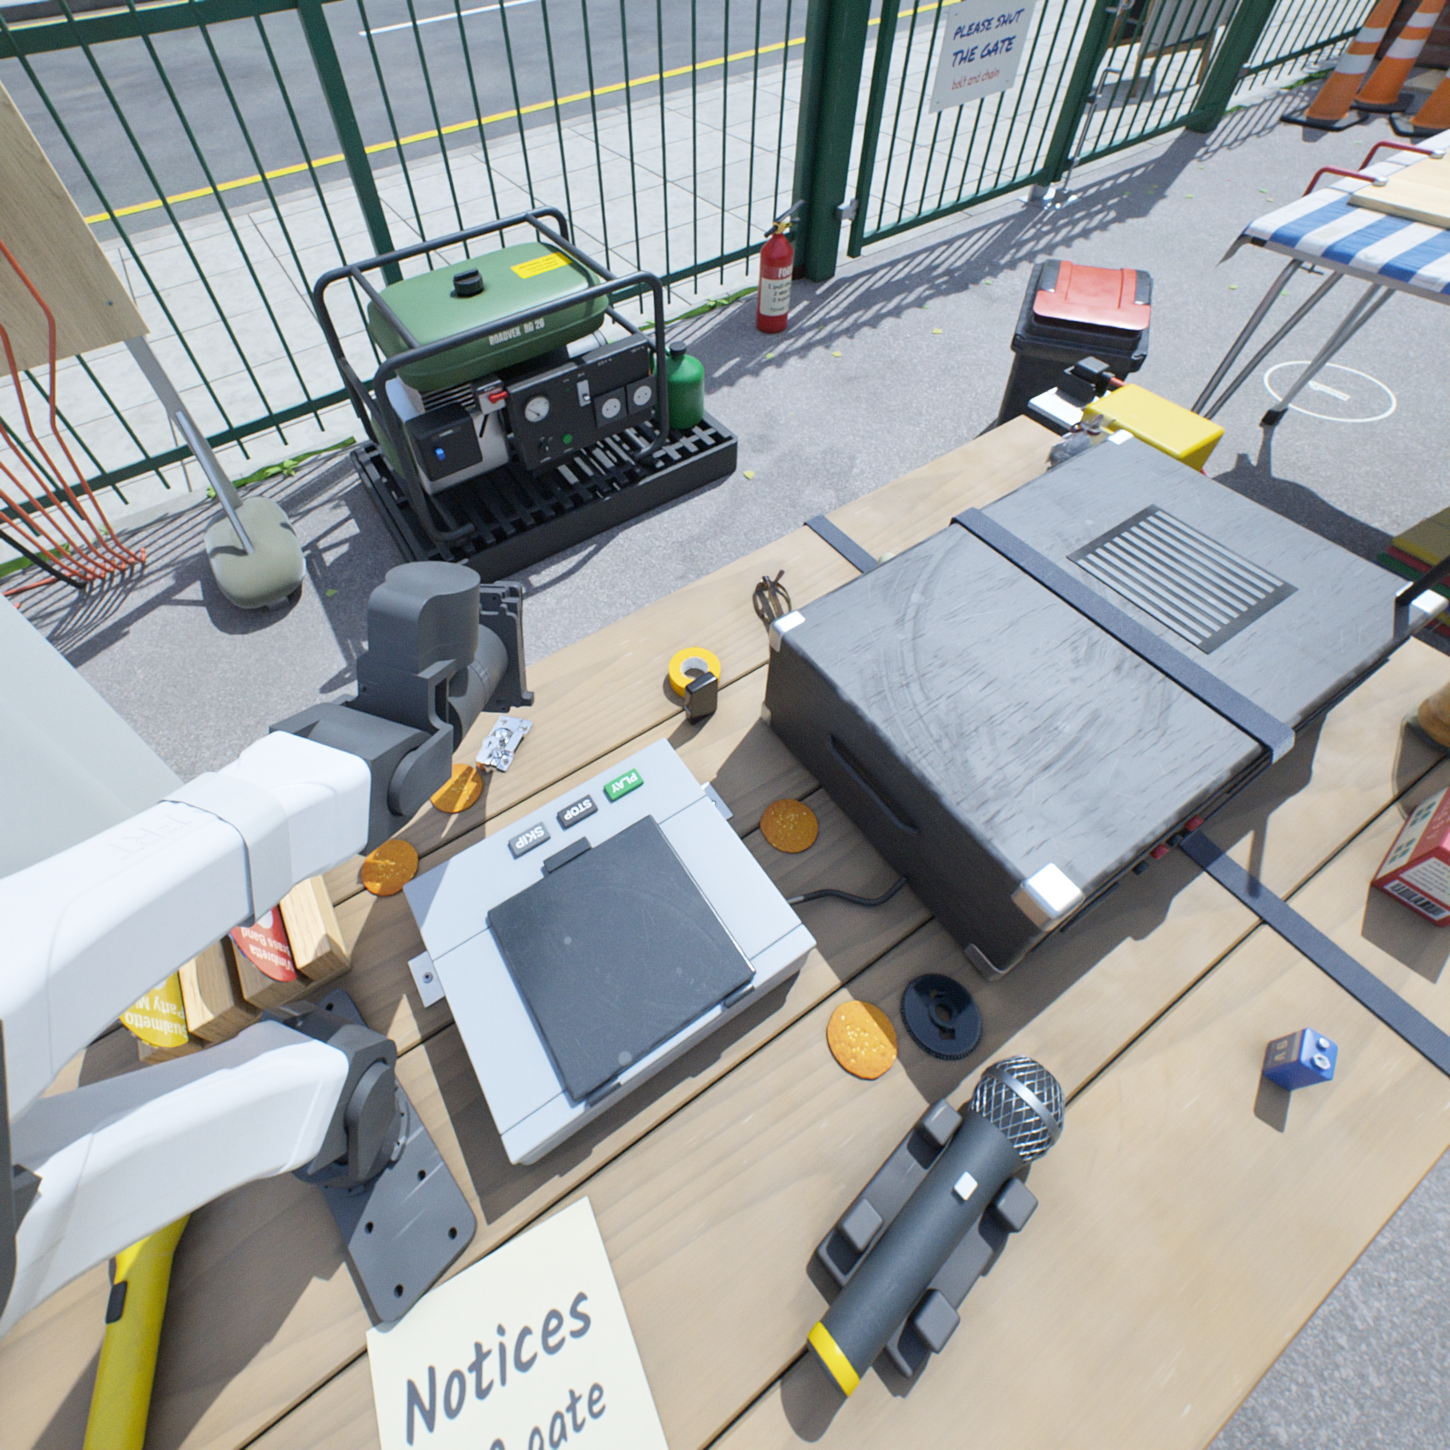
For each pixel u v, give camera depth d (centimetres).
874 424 225.0
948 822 51.9
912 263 291.7
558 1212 49.6
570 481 197.6
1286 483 196.7
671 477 201.6
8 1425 45.1
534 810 69.2
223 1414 44.7
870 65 470.1
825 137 250.7
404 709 44.6
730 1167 50.6
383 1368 45.3
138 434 247.1
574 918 56.2
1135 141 327.8
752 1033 55.9
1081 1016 55.2
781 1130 51.8
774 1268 47.1
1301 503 191.4
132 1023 50.1
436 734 43.6
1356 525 185.1
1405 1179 48.3
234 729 166.6
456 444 170.2
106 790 123.5
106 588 199.5
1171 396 224.8
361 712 43.5
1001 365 241.5
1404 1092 51.2
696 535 198.2
